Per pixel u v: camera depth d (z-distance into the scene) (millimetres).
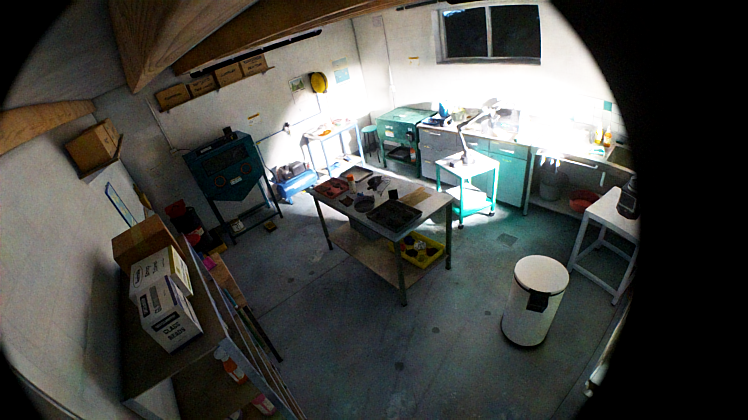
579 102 2507
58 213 1141
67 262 1009
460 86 3628
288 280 3434
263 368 1650
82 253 1179
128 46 475
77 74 1082
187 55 2551
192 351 935
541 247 2749
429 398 2003
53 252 943
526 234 2945
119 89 3333
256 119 4400
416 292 2796
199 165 3642
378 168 5080
